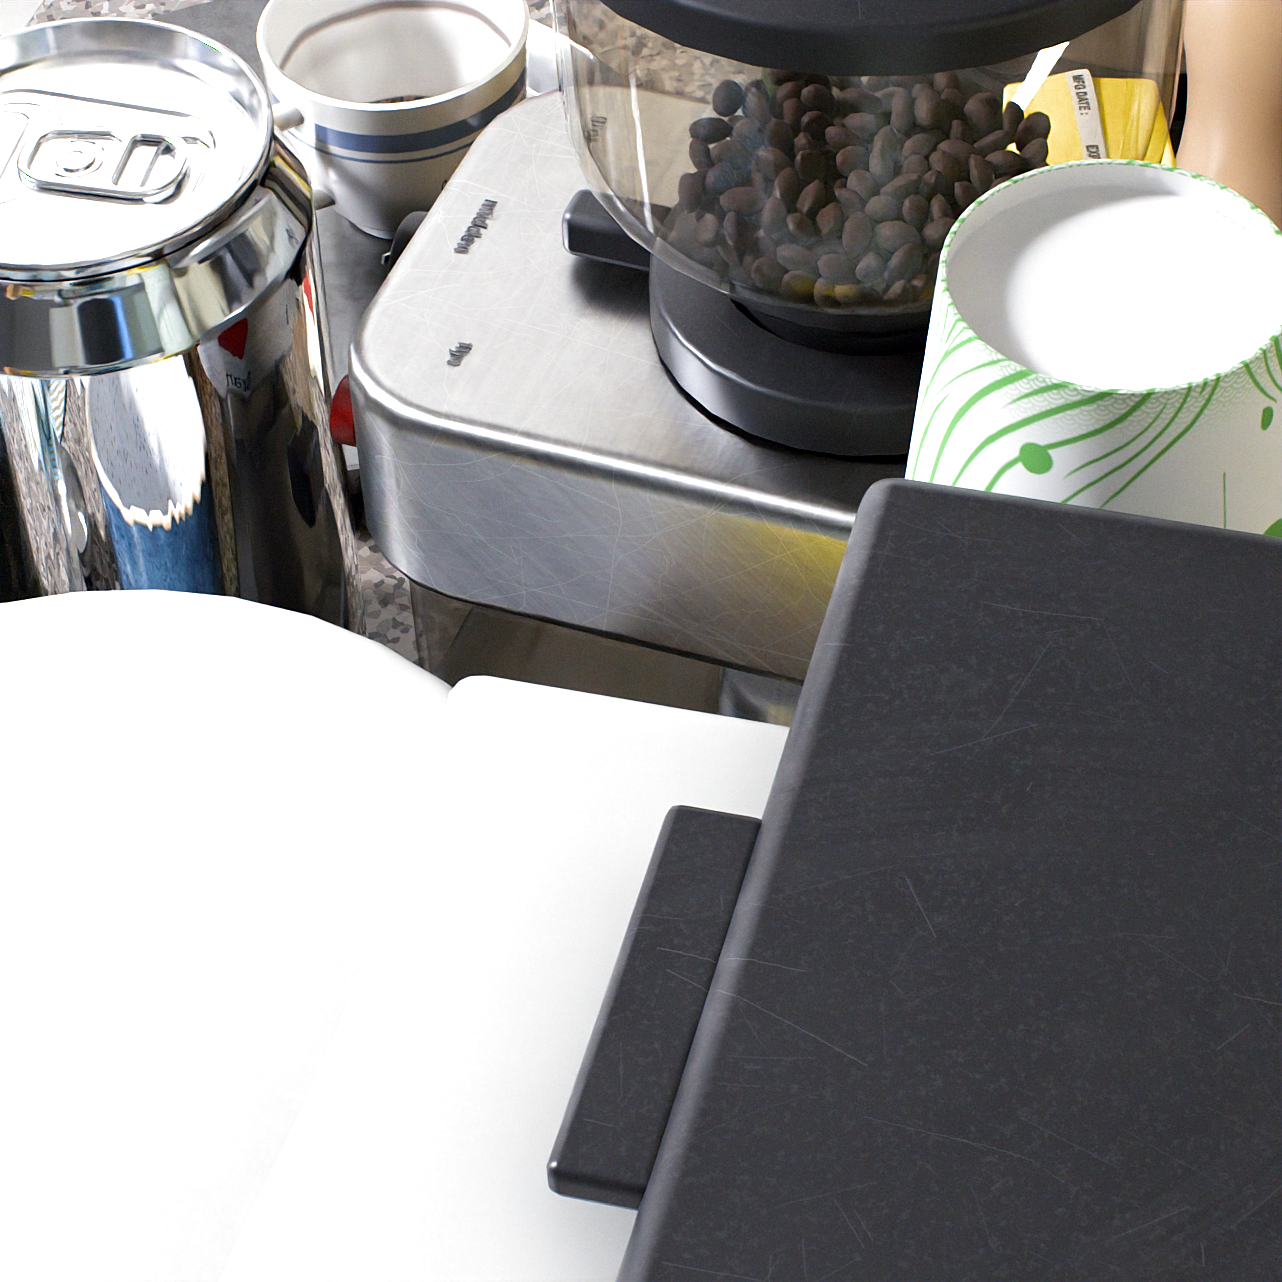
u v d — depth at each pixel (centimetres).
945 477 54.5
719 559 75.4
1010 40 65.1
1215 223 55.0
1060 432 52.3
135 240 78.7
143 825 48.7
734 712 79.5
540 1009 46.3
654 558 76.1
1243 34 95.0
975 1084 43.3
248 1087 45.6
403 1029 46.2
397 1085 45.6
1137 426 52.0
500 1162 44.7
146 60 83.2
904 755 47.0
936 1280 41.4
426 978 46.8
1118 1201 42.1
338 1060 45.9
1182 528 49.8
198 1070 45.8
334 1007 46.5
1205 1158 42.5
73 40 83.5
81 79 82.8
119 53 83.7
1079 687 47.8
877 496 50.5
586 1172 42.9
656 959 45.1
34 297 77.9
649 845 48.2
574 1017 46.2
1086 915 45.1
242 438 81.6
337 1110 45.3
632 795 48.8
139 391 79.1
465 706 50.1
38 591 83.4
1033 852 45.8
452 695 50.4
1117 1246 41.6
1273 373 52.6
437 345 77.5
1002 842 46.0
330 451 85.5
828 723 47.5
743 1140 42.9
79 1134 45.2
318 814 48.8
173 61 83.3
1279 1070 43.3
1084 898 45.3
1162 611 48.7
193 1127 45.2
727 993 44.5
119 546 82.1
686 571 76.0
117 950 47.2
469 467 76.2
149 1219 44.3
